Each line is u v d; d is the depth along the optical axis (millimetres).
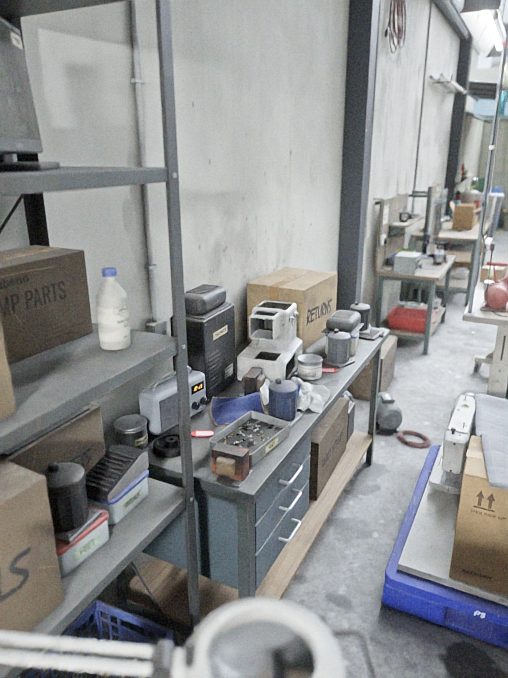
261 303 2313
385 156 4656
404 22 4295
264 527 1676
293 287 2459
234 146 2324
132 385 1922
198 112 2046
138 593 1935
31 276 1160
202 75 2035
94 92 1562
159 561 2085
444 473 2499
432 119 6379
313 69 2976
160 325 1957
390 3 4070
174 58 1870
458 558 1956
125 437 1659
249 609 676
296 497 1816
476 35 2687
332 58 3208
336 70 3296
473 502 1866
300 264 3222
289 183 2905
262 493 1620
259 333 2205
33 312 1179
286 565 2063
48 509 1017
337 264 3870
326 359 2388
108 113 1625
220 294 1999
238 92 2290
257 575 1682
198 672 593
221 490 1517
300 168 3012
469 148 10207
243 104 2342
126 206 1757
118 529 1305
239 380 2202
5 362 902
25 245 1423
